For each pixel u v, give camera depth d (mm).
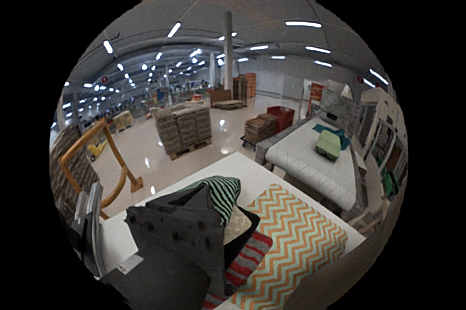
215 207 143
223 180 186
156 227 53
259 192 253
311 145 372
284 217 194
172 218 52
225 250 125
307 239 143
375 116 427
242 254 131
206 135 1972
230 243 135
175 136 1573
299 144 375
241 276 97
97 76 2294
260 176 295
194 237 50
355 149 1174
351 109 413
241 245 133
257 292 77
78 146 262
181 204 88
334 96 492
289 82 9522
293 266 106
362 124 930
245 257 126
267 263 123
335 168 259
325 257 95
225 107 4023
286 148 351
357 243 71
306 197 227
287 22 1454
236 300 67
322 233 142
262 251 132
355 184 195
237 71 13869
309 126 557
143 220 54
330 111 580
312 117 782
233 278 95
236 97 5525
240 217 157
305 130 496
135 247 121
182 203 90
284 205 217
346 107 445
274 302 50
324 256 98
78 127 2730
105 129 664
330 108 569
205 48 6637
